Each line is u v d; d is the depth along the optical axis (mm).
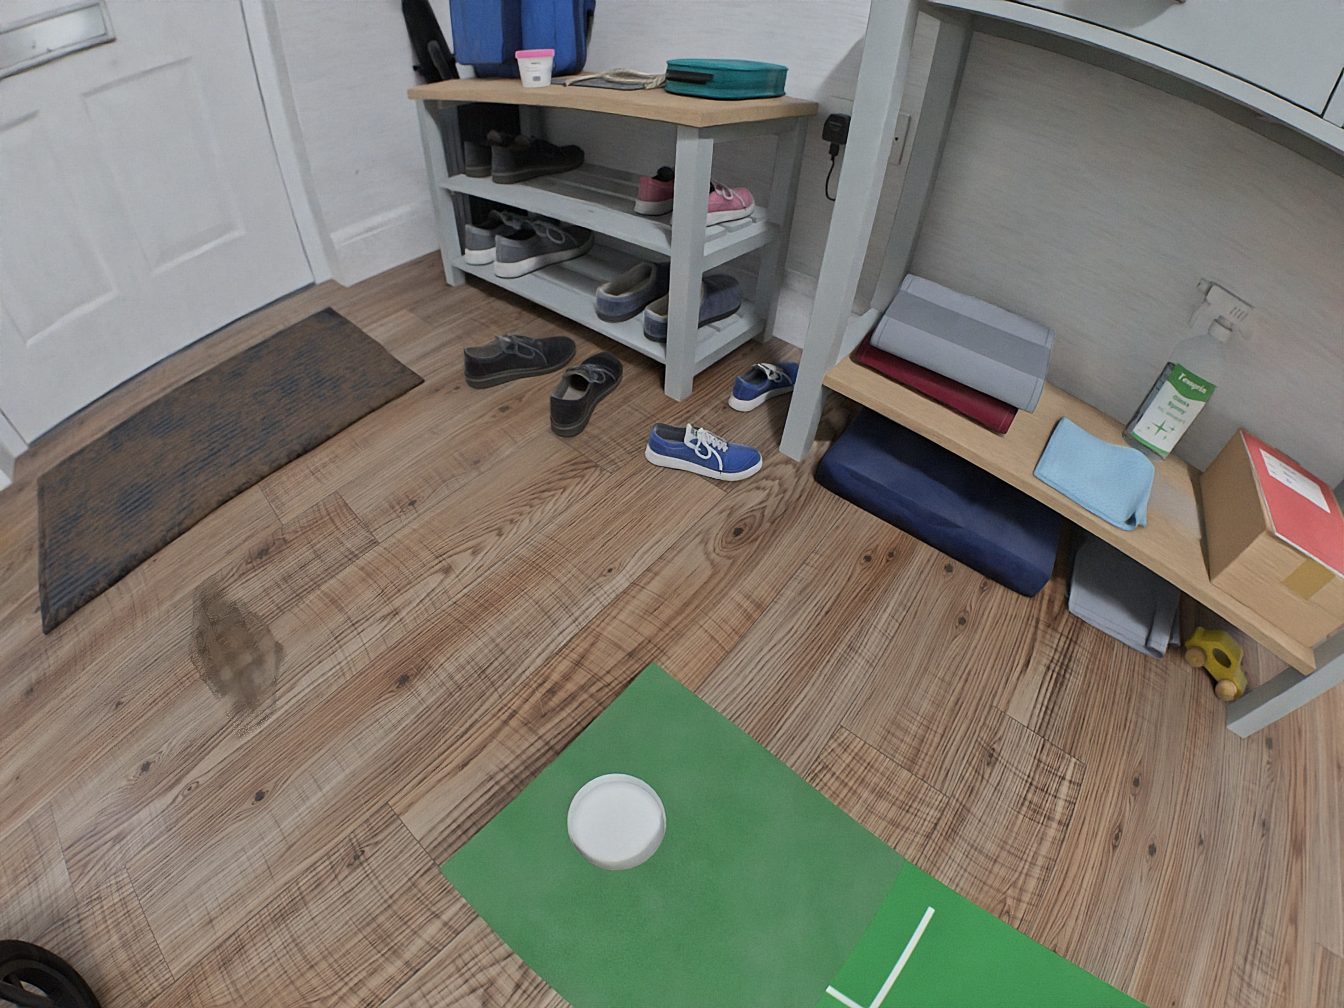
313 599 632
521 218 1183
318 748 502
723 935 392
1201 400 547
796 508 779
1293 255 419
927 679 595
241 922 360
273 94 915
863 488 756
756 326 1036
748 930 397
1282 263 435
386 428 869
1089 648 617
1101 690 572
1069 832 454
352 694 551
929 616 657
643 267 1047
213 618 594
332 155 1046
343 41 898
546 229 1117
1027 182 639
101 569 611
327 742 508
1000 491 727
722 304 983
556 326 1107
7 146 524
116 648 540
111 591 599
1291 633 424
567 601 658
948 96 596
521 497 773
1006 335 659
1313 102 205
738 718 563
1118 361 681
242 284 1110
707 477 815
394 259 1324
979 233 733
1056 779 498
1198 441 639
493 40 797
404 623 621
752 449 811
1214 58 244
